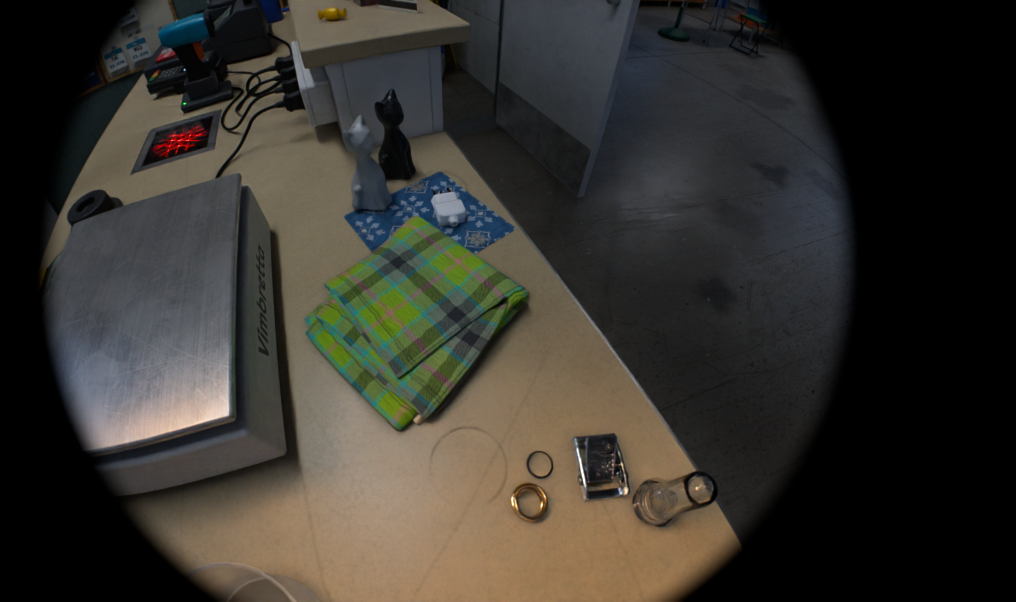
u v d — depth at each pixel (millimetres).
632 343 1323
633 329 1362
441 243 379
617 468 246
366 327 316
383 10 527
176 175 525
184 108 667
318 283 377
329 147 556
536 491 242
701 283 1498
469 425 280
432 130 572
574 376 304
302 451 268
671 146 2232
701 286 1487
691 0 5143
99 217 325
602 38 1352
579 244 1666
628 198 1882
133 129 651
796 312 1375
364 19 494
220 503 240
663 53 3472
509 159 2139
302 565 216
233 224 309
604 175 2020
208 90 682
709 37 4038
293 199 472
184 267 276
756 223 1746
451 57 3056
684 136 2322
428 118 554
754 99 2805
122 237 303
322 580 210
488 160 2136
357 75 468
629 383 298
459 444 271
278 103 525
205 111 674
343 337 316
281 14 1129
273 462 261
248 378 237
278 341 332
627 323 1381
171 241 297
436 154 535
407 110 532
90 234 308
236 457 229
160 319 243
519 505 241
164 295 258
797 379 1178
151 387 209
